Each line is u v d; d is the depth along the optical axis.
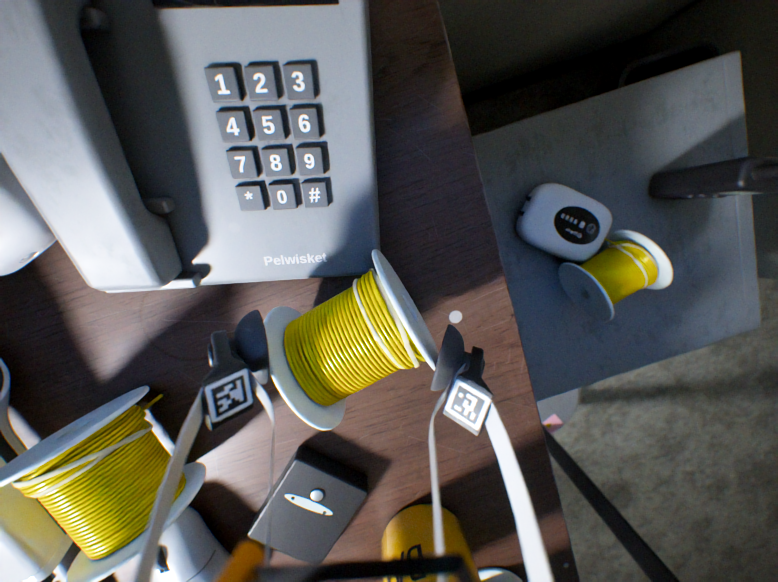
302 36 0.164
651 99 0.413
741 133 0.428
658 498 1.220
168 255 0.198
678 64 0.687
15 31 0.128
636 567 1.278
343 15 0.161
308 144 0.188
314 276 0.231
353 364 0.182
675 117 0.419
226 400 0.136
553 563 0.318
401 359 0.183
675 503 1.229
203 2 0.154
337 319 0.186
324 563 0.068
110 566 0.190
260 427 0.271
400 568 0.072
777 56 0.591
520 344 0.271
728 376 1.137
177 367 0.257
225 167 0.191
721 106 0.420
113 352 0.251
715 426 1.173
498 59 0.659
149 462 0.220
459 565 0.073
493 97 0.914
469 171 0.242
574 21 0.594
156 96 0.171
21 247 0.205
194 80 0.169
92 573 0.192
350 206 0.208
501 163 0.417
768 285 1.079
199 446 0.271
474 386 0.151
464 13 0.447
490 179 0.420
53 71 0.134
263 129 0.179
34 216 0.201
